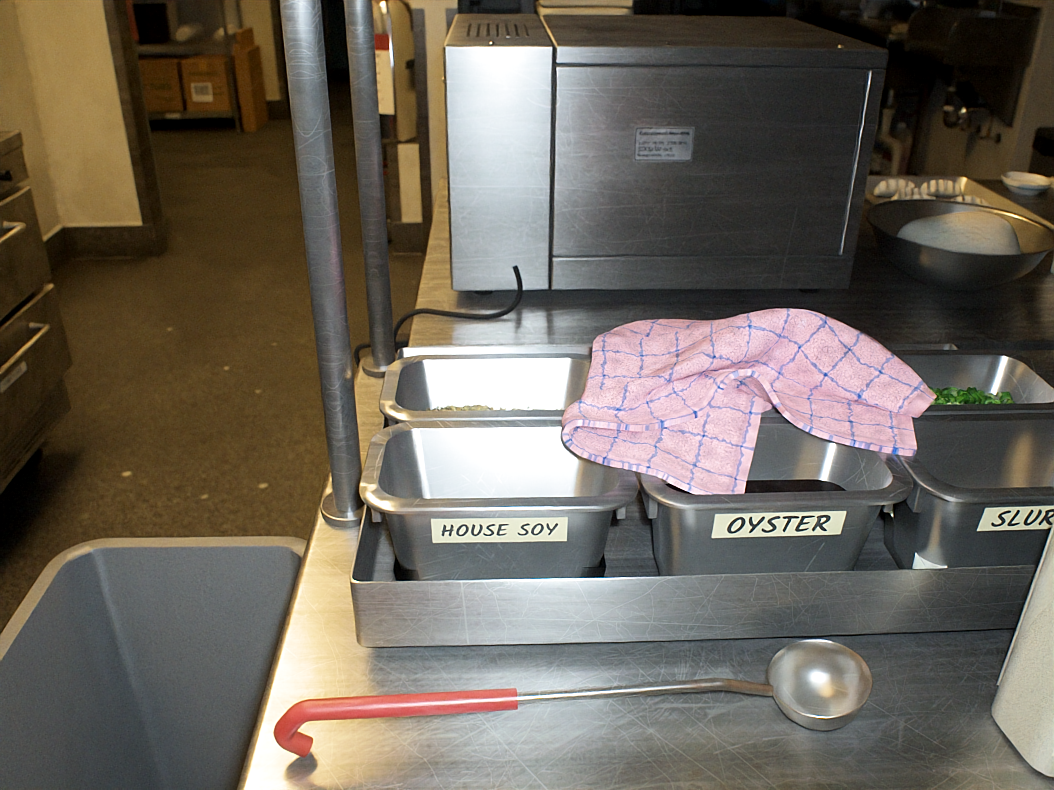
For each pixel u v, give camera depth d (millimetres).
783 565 594
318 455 2507
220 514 2254
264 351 3105
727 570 594
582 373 726
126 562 921
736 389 641
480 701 507
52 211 3786
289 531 2194
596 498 552
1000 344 1049
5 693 769
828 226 1104
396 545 582
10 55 3431
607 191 1073
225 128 6448
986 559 599
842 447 638
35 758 809
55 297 2278
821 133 1050
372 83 825
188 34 6042
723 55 1005
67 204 3839
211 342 3169
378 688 566
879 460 596
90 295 3562
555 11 2560
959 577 572
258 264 3887
